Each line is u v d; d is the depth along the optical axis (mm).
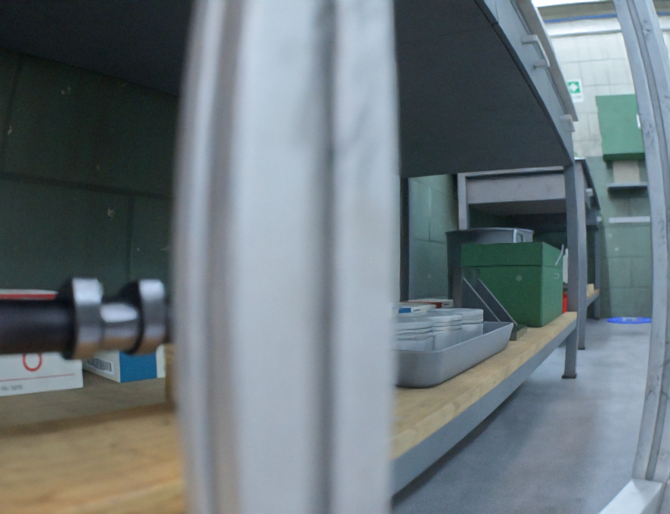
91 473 182
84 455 202
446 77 841
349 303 104
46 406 328
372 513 107
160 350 488
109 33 631
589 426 903
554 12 3683
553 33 3671
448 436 402
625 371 1418
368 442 106
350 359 104
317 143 109
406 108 1027
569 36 3621
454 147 1330
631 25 354
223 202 96
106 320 214
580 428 899
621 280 3396
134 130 926
